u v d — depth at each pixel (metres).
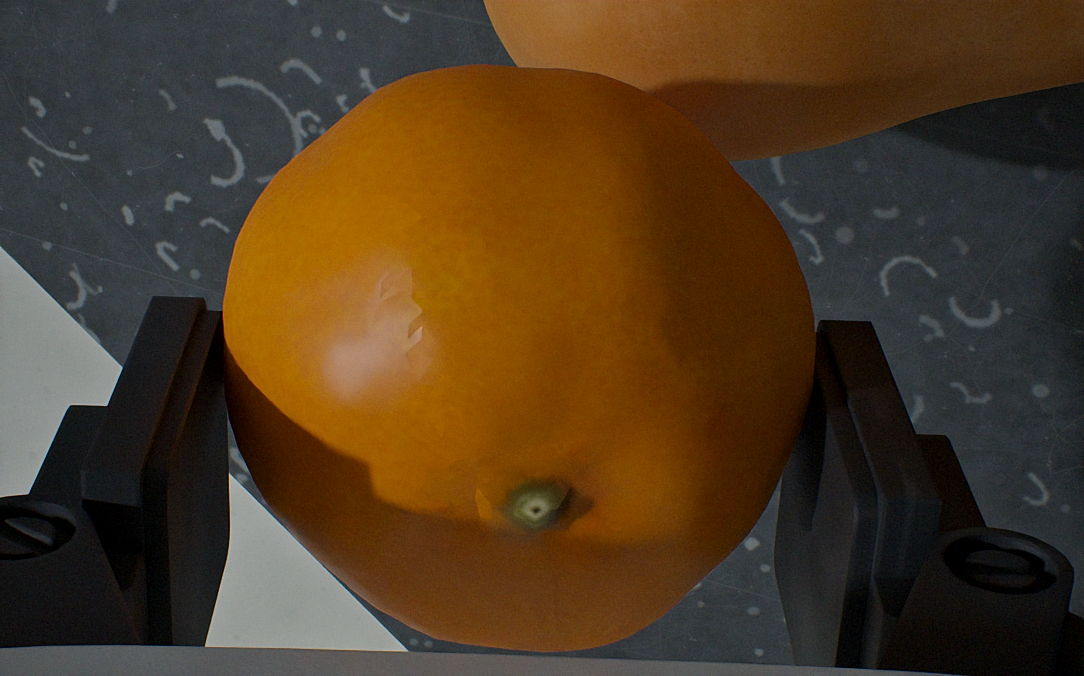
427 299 0.172
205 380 0.190
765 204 0.195
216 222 0.307
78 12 0.298
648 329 0.173
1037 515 0.293
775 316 0.183
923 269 0.281
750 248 0.183
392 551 0.182
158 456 0.171
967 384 0.287
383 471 0.177
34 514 0.166
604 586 0.183
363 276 0.175
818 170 0.279
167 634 0.175
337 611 0.611
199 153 0.302
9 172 0.312
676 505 0.180
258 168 0.301
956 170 0.274
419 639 0.329
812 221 0.283
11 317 0.596
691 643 0.317
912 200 0.278
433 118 0.181
